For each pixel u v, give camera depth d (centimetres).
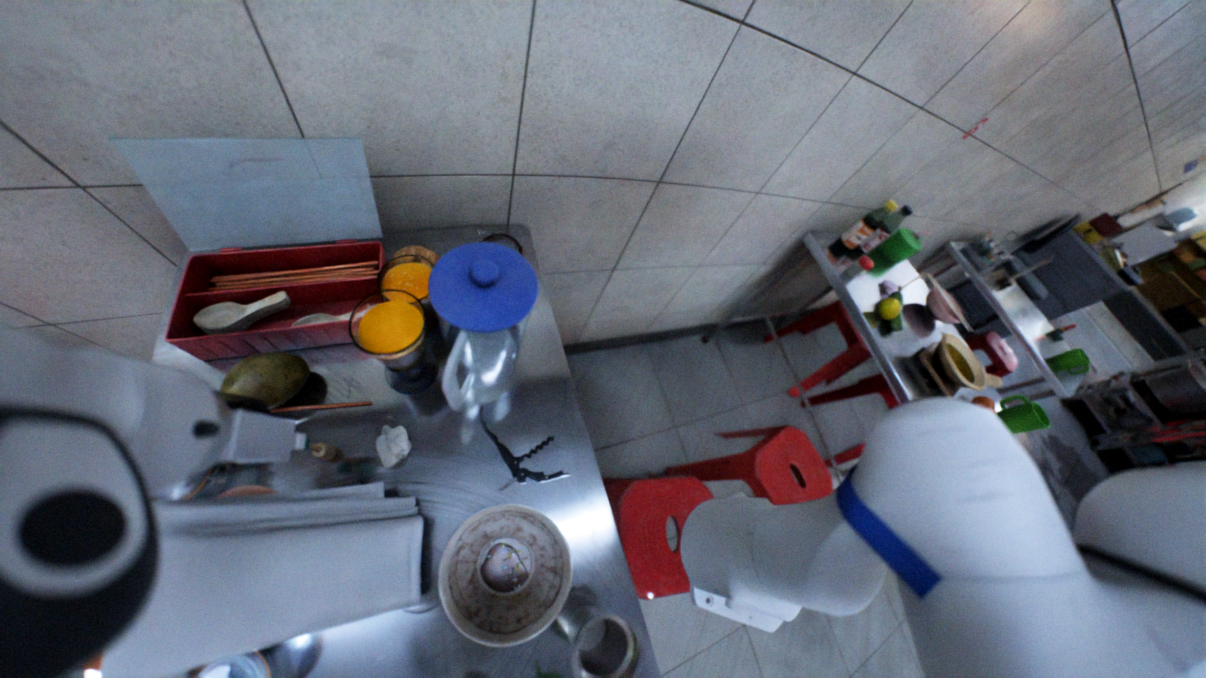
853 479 26.8
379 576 30.8
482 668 33.8
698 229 86.7
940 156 83.3
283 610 24.6
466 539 37.5
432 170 50.5
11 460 8.6
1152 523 15.3
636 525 74.4
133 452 14.5
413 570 33.0
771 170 72.5
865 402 181.0
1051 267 209.7
